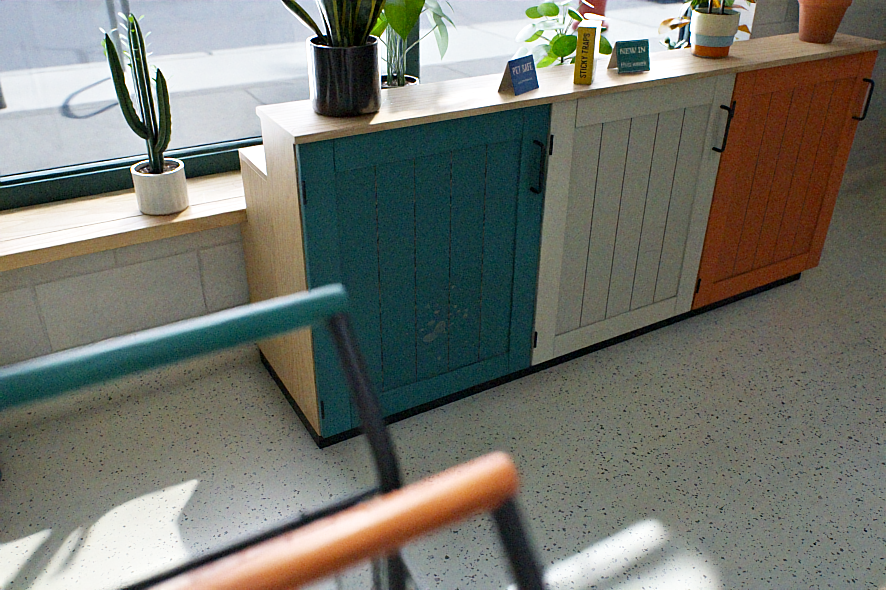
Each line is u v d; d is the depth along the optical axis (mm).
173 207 1945
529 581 469
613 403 2151
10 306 1881
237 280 2167
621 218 2110
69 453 1948
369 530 437
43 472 1887
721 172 2233
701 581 1620
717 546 1704
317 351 1767
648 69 1994
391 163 1660
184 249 2047
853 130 2483
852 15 3049
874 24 3146
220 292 2156
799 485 1874
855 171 3540
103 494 1824
